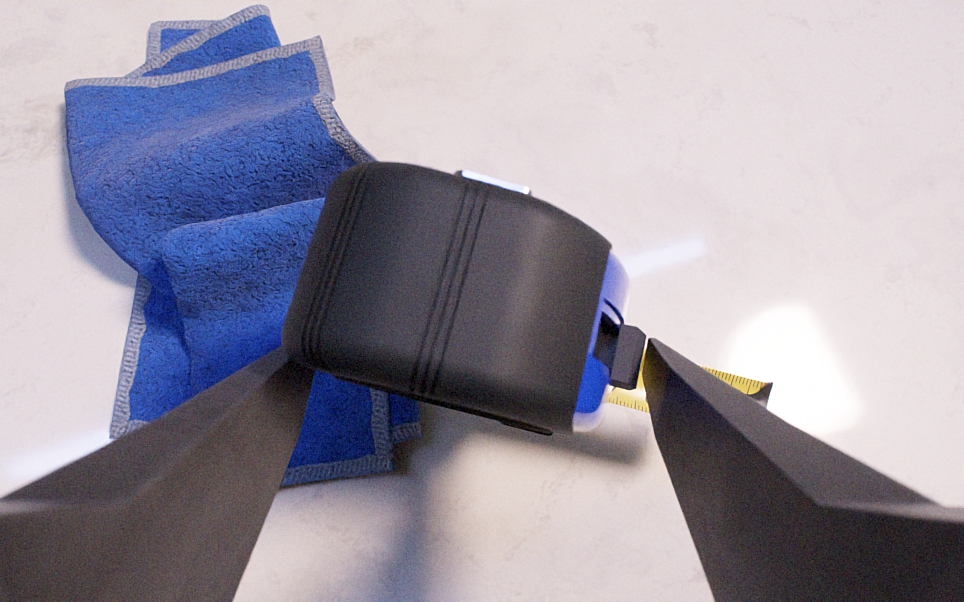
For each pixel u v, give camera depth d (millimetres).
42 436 177
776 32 243
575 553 176
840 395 196
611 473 184
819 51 241
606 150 220
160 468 77
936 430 195
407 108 221
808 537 74
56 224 198
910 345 203
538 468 183
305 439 176
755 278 208
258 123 173
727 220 214
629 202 214
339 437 176
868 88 237
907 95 237
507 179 214
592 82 229
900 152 228
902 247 215
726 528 94
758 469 84
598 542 177
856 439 192
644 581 175
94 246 196
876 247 215
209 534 88
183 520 82
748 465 87
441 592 171
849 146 228
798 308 205
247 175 172
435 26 233
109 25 224
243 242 164
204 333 181
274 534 173
